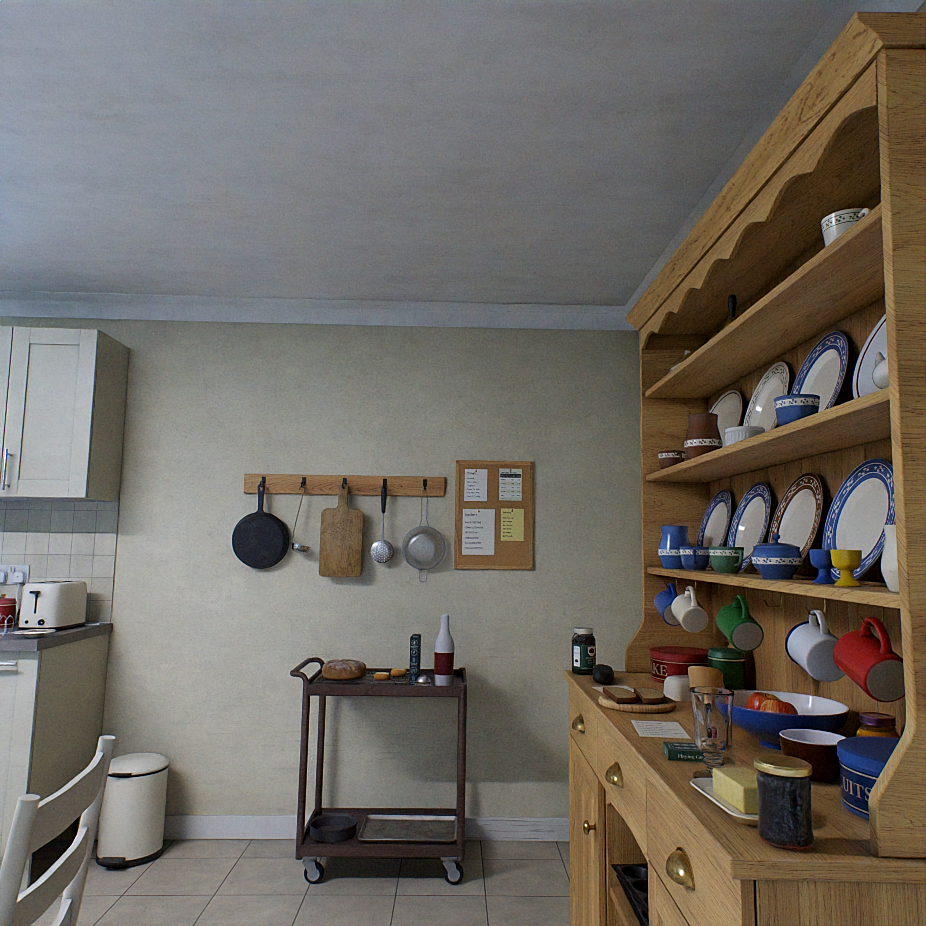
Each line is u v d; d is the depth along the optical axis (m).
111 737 1.481
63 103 2.011
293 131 2.116
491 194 2.469
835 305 1.576
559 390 3.608
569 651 3.471
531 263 3.059
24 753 2.823
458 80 1.874
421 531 3.444
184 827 3.340
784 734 1.404
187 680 3.426
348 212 2.619
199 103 1.994
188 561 3.485
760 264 1.941
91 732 3.291
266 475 3.516
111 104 2.009
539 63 1.805
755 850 1.023
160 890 2.857
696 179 2.353
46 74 1.890
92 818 1.448
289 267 3.148
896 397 1.083
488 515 3.519
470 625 3.476
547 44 1.737
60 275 3.302
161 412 3.560
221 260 3.086
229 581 3.478
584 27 1.680
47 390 3.246
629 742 1.571
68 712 3.092
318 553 3.500
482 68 1.826
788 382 1.874
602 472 3.567
